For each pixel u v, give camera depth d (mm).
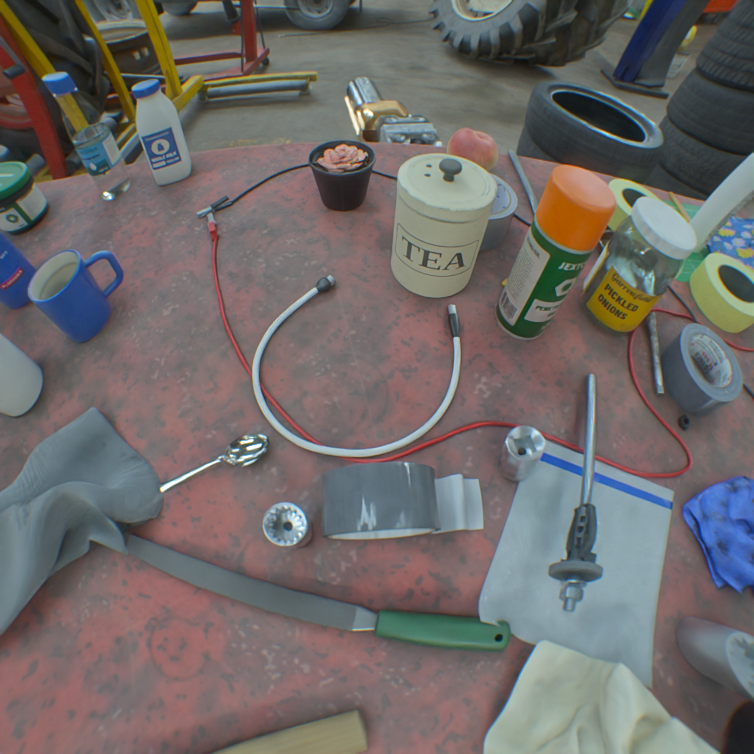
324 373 420
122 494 311
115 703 252
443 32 2887
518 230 536
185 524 338
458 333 436
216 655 278
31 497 314
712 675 255
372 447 382
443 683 272
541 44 2485
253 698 261
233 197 561
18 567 267
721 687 265
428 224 375
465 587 318
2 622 258
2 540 282
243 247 507
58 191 609
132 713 249
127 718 248
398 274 470
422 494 281
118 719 247
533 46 2506
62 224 554
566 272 340
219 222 533
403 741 247
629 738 208
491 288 481
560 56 2815
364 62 2917
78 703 252
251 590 304
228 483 360
